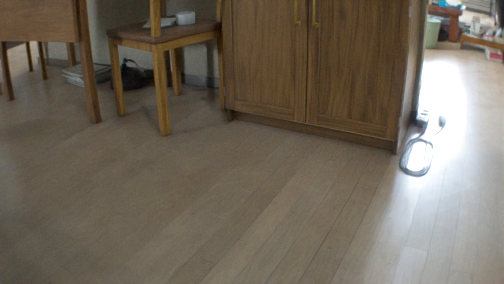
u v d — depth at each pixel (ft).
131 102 7.349
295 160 5.326
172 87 8.011
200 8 7.357
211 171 5.121
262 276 3.500
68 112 7.035
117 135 6.111
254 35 5.623
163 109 5.862
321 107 5.581
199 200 4.562
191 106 7.079
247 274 3.526
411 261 3.562
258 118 6.313
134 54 8.563
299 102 5.688
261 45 5.635
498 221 3.954
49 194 4.658
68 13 5.518
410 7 4.469
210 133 6.098
